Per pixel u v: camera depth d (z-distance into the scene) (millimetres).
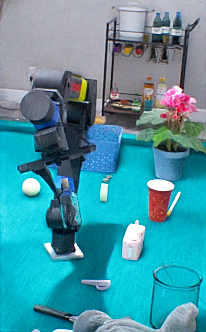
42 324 1319
